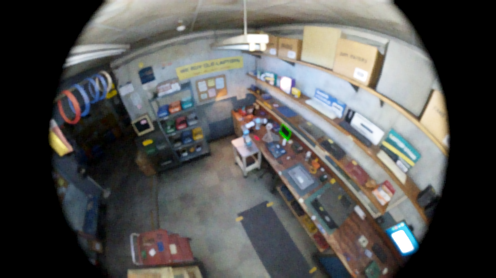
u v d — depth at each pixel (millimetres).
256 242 1587
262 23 1438
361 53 547
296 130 2109
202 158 2899
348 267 657
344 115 1182
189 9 554
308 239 1536
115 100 3071
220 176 2536
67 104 366
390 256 493
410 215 451
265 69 2297
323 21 810
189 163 2786
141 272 528
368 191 872
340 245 885
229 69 2363
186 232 1657
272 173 2456
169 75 1893
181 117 2411
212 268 1250
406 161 550
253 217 1906
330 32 717
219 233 1698
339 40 647
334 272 872
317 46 906
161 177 2463
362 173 1010
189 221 1812
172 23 772
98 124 2962
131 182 2269
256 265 1309
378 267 459
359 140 915
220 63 2194
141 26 515
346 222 1069
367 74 582
